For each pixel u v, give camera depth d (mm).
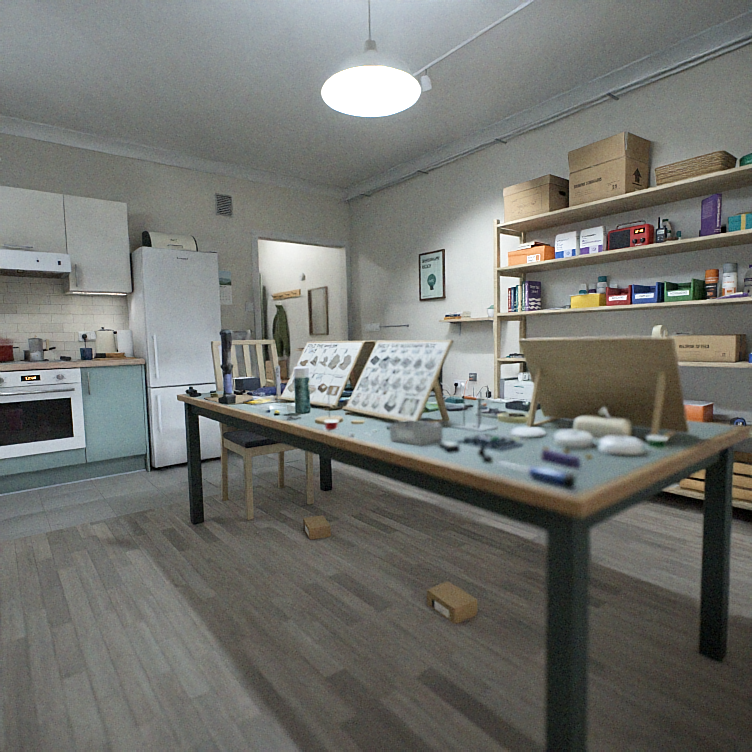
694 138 2912
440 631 1702
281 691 1429
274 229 5094
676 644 1601
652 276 3142
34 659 1598
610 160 2970
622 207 3124
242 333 4867
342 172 5012
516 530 2561
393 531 2585
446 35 2759
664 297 2800
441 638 1663
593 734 1250
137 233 4277
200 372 4025
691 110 2914
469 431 1505
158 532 2642
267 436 1959
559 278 3652
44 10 2474
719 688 1400
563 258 3220
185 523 2766
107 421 3681
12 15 2505
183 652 1618
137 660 1582
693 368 2993
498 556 2266
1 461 3290
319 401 2083
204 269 4006
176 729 1297
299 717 1329
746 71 2695
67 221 3670
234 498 3182
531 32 2748
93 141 3997
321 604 1893
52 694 1436
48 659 1597
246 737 1266
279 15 2556
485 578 2065
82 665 1564
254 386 2856
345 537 2521
